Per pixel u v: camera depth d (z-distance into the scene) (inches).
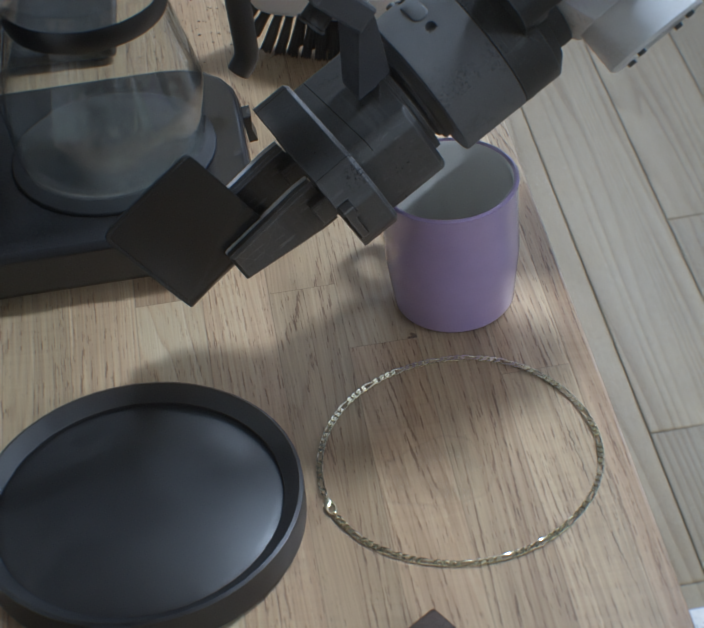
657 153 105.93
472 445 39.93
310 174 37.26
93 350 43.26
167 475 39.06
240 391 41.80
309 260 45.23
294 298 44.17
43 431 40.22
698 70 112.07
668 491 85.76
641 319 95.09
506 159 41.80
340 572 37.44
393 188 38.00
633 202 102.61
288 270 45.00
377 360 42.26
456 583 36.99
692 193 102.83
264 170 39.14
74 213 44.72
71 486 39.02
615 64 38.44
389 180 37.83
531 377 41.44
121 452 39.69
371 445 40.16
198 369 42.48
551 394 40.97
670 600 36.25
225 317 43.82
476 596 36.70
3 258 43.77
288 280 44.70
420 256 41.08
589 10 37.64
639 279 97.53
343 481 39.40
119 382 42.34
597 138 107.49
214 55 52.69
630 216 101.67
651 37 37.69
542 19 37.03
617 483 38.76
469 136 38.23
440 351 42.33
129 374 42.52
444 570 37.28
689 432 88.59
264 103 39.49
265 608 36.87
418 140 37.59
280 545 36.96
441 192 43.51
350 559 37.69
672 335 93.97
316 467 39.78
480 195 43.31
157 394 40.86
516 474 39.17
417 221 40.37
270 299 44.20
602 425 40.10
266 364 42.44
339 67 39.11
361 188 36.93
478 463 39.51
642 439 88.47
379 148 37.29
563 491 38.70
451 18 37.34
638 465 87.18
